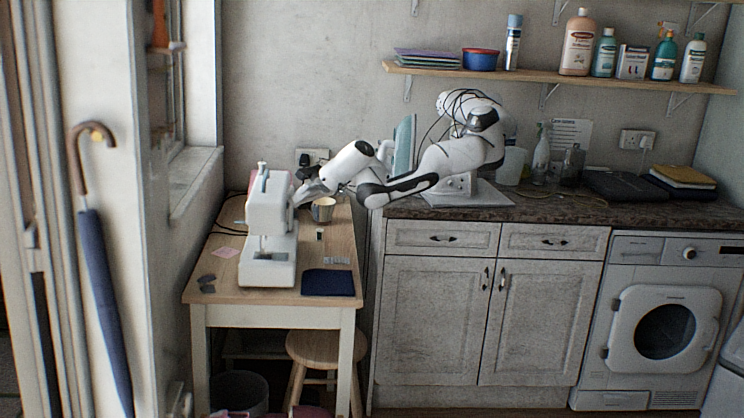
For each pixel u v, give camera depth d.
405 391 2.447
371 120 2.603
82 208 1.362
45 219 1.346
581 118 2.672
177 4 2.172
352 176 1.859
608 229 2.207
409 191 1.815
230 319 1.807
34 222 1.417
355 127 2.608
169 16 2.161
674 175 2.454
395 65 2.360
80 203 1.358
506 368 2.388
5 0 1.277
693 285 2.339
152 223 1.432
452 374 2.376
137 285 1.439
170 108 2.273
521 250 2.209
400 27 2.478
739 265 2.320
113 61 1.258
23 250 1.388
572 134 2.694
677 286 2.316
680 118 2.708
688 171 2.535
